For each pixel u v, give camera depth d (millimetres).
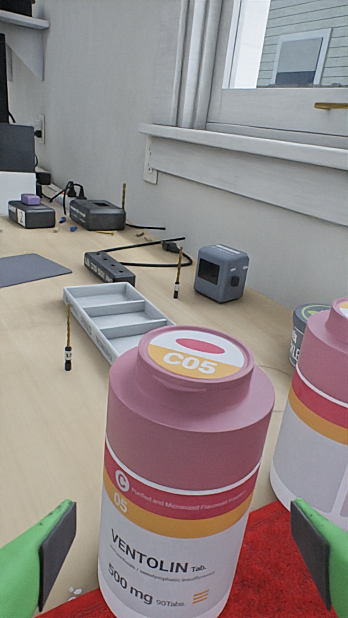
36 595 105
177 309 632
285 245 750
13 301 594
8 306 577
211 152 871
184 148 950
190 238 998
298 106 767
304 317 492
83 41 1376
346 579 96
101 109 1325
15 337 503
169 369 184
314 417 274
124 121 1206
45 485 311
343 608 98
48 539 112
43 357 470
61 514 130
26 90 1991
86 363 468
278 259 768
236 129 908
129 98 1165
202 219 949
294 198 702
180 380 177
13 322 537
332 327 272
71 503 140
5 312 560
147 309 594
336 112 704
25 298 607
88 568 259
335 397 261
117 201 1309
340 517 288
